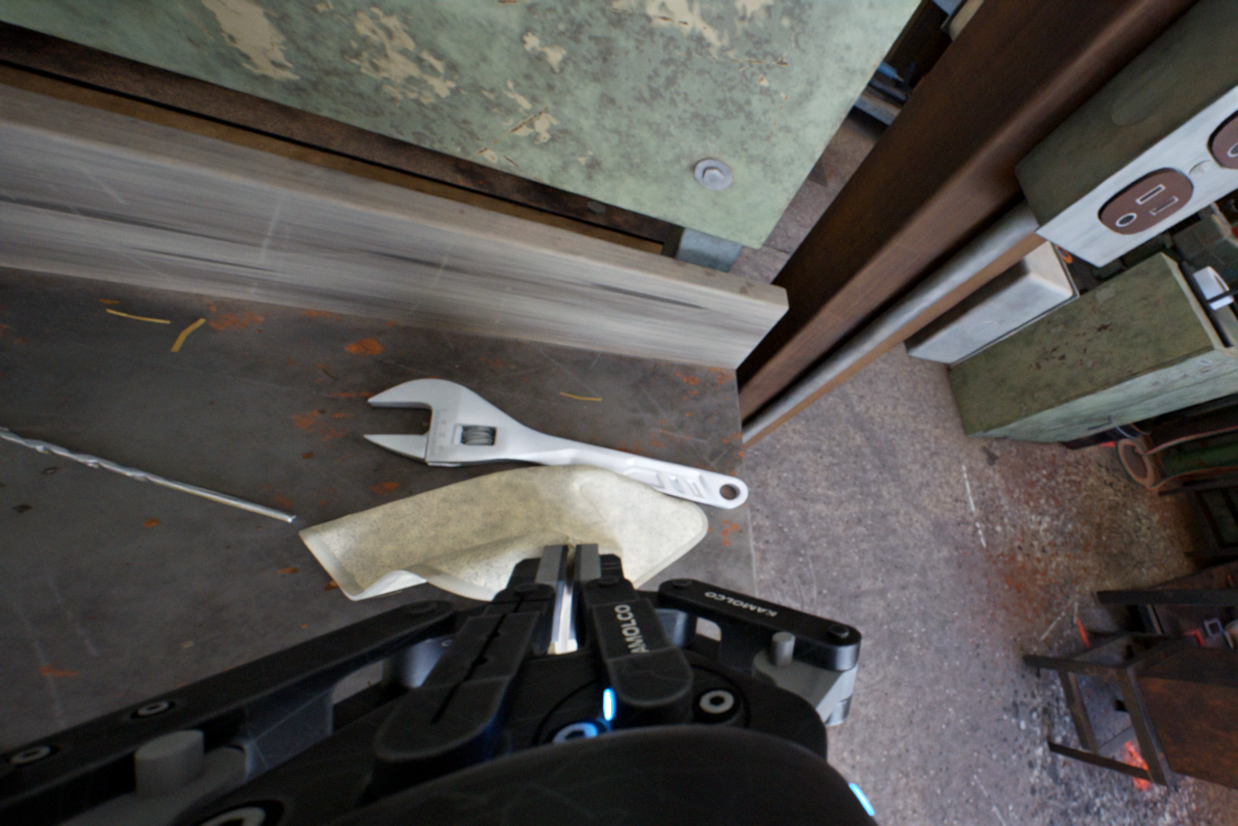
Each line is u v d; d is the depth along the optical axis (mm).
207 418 195
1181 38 145
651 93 163
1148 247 1594
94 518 169
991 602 1587
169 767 55
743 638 107
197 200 163
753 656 106
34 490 164
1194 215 1510
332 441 215
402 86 151
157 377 192
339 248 193
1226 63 134
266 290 212
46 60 215
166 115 237
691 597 115
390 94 153
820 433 1474
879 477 1537
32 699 148
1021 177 194
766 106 173
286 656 75
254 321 216
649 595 122
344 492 210
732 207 220
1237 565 2456
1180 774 1224
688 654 90
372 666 193
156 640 166
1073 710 1405
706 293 256
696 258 277
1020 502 1922
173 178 154
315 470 208
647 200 210
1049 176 183
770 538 1228
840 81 167
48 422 172
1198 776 1157
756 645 105
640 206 213
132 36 129
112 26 126
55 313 183
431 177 296
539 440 254
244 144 251
